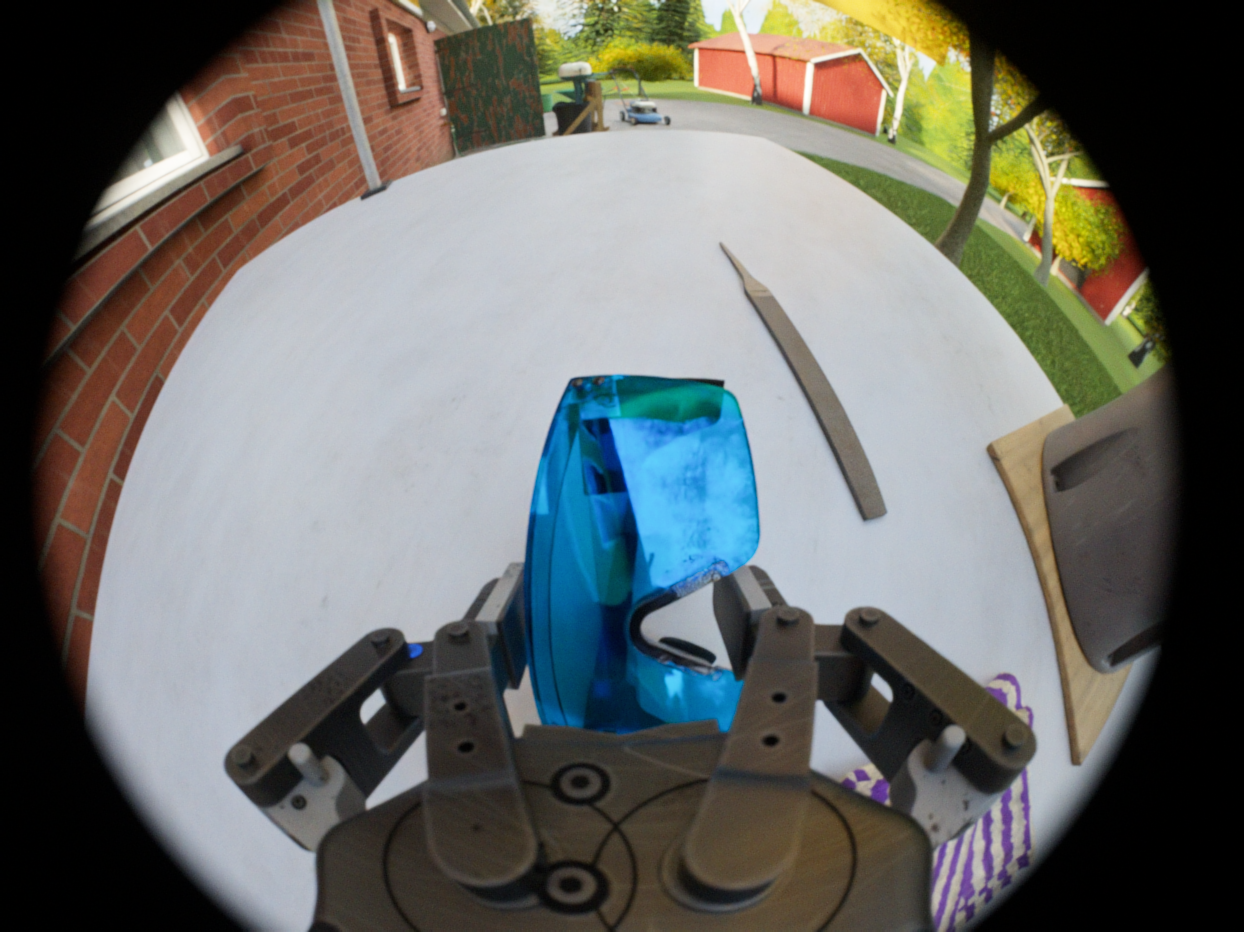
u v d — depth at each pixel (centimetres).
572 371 23.4
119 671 11.0
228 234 53.4
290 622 16.2
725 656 15.4
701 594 16.8
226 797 9.1
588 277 28.4
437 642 7.7
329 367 26.0
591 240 31.7
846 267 29.9
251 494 20.6
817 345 24.1
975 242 257.9
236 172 42.4
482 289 28.7
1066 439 14.7
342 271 35.3
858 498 18.0
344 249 39.3
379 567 17.9
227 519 19.6
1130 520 6.8
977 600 14.7
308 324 30.2
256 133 42.5
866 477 18.5
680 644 10.6
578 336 24.9
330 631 16.2
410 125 196.3
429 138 253.1
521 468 20.3
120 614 14.2
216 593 16.7
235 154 40.1
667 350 23.9
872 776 10.1
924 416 21.0
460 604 17.0
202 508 20.3
